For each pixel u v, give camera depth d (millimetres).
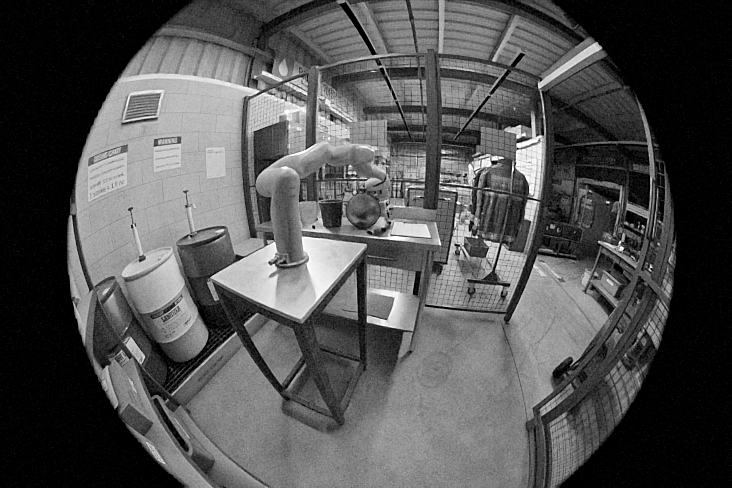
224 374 829
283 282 469
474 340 1260
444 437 583
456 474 334
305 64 2089
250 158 1566
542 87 579
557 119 2601
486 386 846
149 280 492
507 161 1371
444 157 9221
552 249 2946
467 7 630
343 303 1411
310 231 1028
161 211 816
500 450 382
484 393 800
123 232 451
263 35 976
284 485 255
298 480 313
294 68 1748
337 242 768
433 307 1573
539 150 2206
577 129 2347
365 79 2815
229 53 839
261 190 503
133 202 518
